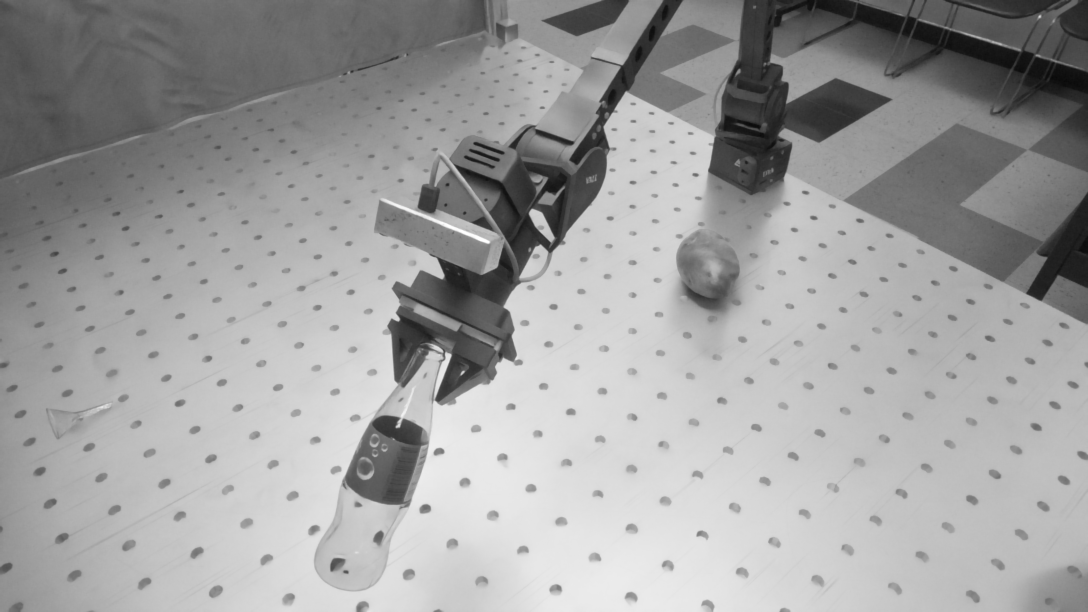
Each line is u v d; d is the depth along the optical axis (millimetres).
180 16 1246
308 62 1434
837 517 725
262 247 1058
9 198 1154
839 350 900
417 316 558
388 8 1496
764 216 1117
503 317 562
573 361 886
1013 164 2858
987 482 756
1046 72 3370
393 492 553
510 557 693
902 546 701
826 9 4107
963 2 3058
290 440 797
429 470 767
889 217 2587
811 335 920
